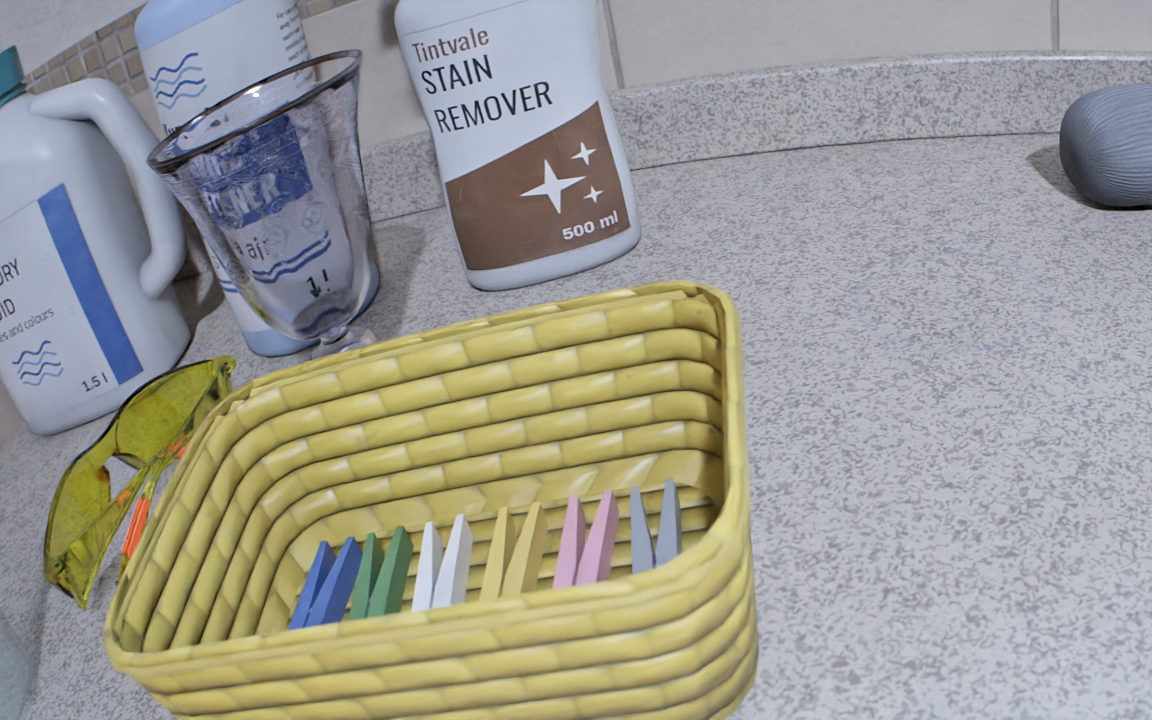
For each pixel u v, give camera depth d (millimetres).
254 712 219
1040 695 260
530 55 365
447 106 372
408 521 324
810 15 487
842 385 363
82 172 345
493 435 314
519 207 413
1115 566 290
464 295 450
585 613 205
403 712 226
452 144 387
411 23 342
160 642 232
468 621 202
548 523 317
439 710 227
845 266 427
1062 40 498
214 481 273
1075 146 434
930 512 312
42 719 275
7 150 307
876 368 369
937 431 340
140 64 442
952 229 445
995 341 376
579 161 409
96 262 374
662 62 503
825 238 448
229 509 280
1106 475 318
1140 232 435
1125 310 387
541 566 304
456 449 315
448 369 296
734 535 213
